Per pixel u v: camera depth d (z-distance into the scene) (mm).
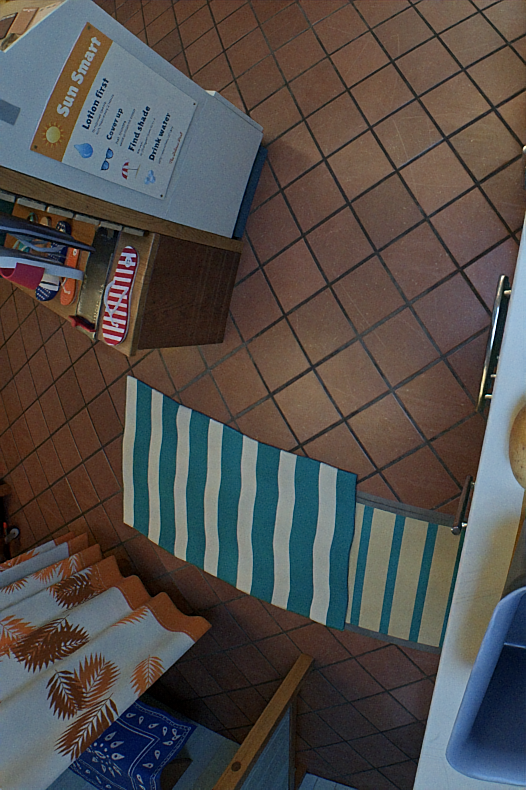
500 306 472
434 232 1312
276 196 1347
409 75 1453
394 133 1396
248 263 1289
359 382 1195
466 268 1282
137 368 1186
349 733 808
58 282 834
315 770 727
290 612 967
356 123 1409
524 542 261
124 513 1017
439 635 960
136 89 746
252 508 1064
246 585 975
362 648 939
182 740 551
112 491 1046
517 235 1306
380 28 1510
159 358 1199
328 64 1475
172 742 529
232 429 1135
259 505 1068
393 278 1278
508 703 200
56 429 1095
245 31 1537
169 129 883
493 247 1299
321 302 1257
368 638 953
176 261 978
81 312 820
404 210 1329
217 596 964
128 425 1116
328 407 1173
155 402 1146
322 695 862
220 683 836
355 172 1364
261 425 1152
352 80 1453
